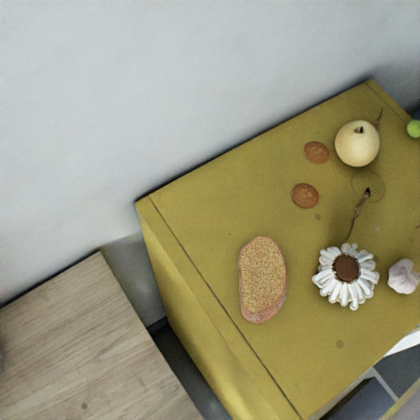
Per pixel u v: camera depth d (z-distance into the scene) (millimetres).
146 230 751
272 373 597
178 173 746
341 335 625
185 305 811
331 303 648
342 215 719
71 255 748
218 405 1477
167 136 635
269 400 579
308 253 685
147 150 633
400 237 704
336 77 799
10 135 441
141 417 650
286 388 587
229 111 680
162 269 838
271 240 672
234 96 652
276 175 750
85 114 492
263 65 627
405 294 656
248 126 757
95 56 428
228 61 571
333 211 722
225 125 708
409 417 557
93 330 713
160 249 714
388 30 758
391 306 647
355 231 706
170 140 648
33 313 720
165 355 1556
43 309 725
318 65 721
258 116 748
